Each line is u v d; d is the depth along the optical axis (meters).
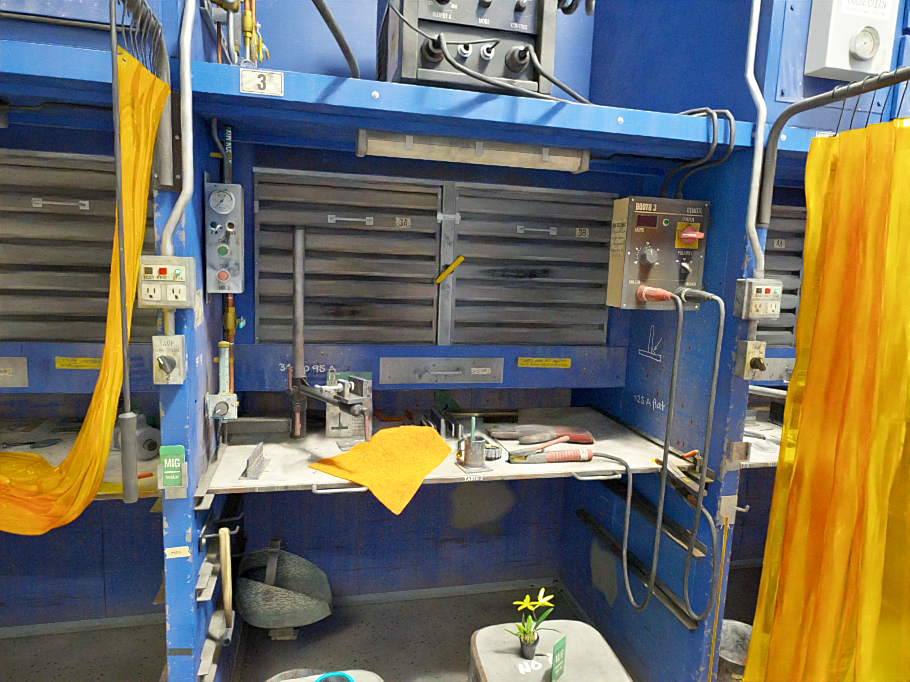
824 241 2.294
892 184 1.893
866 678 2.189
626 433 2.062
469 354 2.009
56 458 1.596
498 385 2.051
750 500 2.952
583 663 1.309
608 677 1.265
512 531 2.670
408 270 1.937
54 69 1.151
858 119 1.590
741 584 2.814
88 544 2.261
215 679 1.718
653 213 1.644
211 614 1.641
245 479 1.498
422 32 1.309
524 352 2.055
